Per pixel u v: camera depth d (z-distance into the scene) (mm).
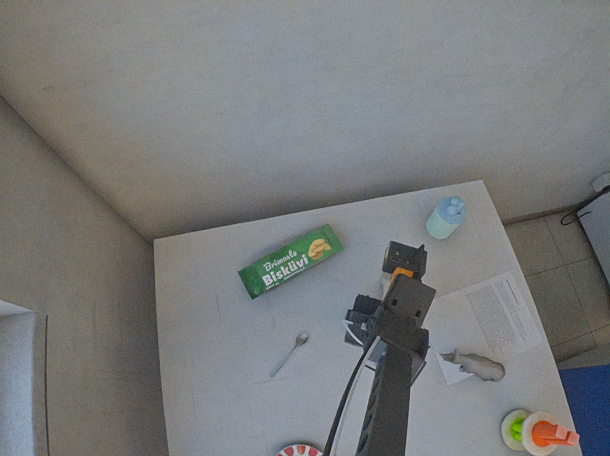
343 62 547
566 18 509
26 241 472
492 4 476
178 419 615
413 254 548
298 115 645
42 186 534
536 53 583
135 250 890
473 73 616
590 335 1334
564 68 630
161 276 732
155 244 763
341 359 657
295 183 868
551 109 761
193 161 707
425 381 635
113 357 664
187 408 624
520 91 683
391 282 566
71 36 402
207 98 562
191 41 458
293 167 801
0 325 453
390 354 378
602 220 1382
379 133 743
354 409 619
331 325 685
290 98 601
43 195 534
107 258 729
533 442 505
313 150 756
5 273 415
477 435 588
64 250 572
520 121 790
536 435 500
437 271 724
